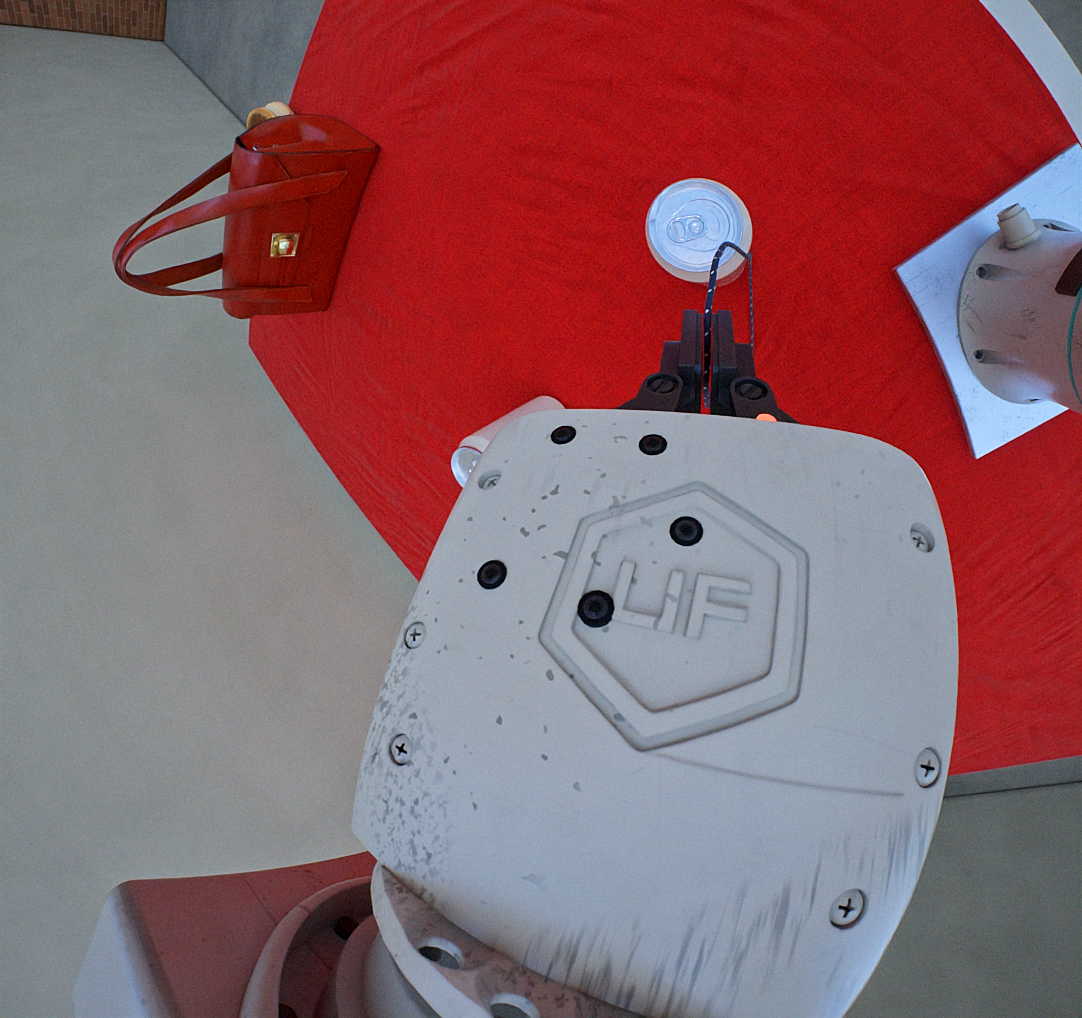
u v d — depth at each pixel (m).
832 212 0.182
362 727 0.799
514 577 0.058
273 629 0.779
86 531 0.543
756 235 0.233
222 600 0.727
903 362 0.204
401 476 0.742
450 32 0.224
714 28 0.131
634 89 0.204
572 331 0.390
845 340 0.232
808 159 0.167
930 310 0.161
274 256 0.401
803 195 0.189
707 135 0.202
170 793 0.445
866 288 0.197
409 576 1.070
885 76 0.085
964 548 0.215
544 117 0.261
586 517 0.061
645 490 0.059
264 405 0.991
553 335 0.406
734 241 0.149
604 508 0.060
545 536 0.061
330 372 0.709
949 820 0.807
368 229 0.460
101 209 0.709
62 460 0.534
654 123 0.218
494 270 0.399
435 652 0.056
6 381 0.428
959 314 0.142
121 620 0.542
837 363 0.246
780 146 0.174
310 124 0.327
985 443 0.165
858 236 0.179
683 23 0.139
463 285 0.433
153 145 0.938
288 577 0.857
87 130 0.655
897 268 0.165
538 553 0.059
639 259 0.307
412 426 0.639
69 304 0.600
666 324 0.328
